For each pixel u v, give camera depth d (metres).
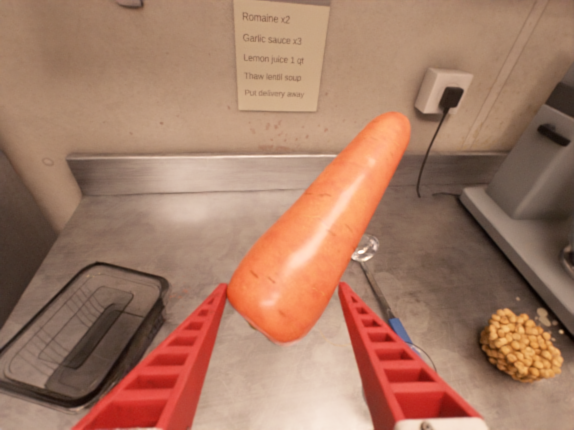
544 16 0.596
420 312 0.506
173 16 0.492
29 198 0.630
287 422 0.368
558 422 0.395
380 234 0.649
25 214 0.617
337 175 0.173
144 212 0.636
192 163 0.651
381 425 0.095
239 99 0.595
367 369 0.111
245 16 0.504
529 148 0.626
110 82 0.540
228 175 0.687
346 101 0.643
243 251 0.576
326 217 0.159
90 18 0.475
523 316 0.462
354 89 0.629
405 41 0.581
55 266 0.512
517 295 0.553
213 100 0.593
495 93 0.694
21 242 0.602
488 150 0.808
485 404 0.404
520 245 0.603
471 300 0.535
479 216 0.691
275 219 0.656
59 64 0.509
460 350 0.460
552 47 0.642
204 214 0.648
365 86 0.628
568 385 0.434
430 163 0.770
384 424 0.092
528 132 0.629
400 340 0.119
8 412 0.351
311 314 0.148
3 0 0.443
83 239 0.564
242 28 0.515
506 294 0.553
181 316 0.462
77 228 0.584
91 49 0.502
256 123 0.641
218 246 0.580
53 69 0.512
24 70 0.506
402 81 0.635
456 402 0.090
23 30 0.470
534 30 0.611
